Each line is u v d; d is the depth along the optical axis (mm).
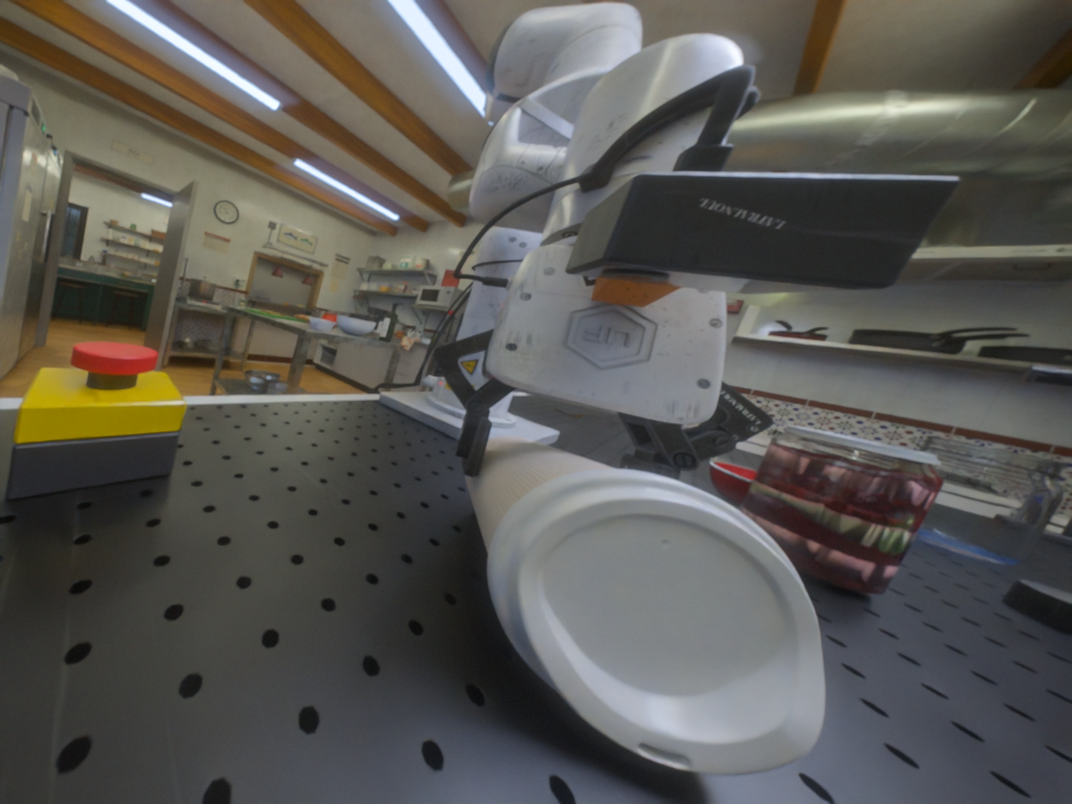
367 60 1796
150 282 5121
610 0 1199
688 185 91
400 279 4370
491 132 288
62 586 108
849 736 113
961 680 151
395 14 1504
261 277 4142
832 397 1717
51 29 2040
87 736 75
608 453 440
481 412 180
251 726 82
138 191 5899
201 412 285
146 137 2971
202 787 71
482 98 1716
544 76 346
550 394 161
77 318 4636
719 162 102
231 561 132
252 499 181
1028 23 1099
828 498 208
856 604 196
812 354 1783
